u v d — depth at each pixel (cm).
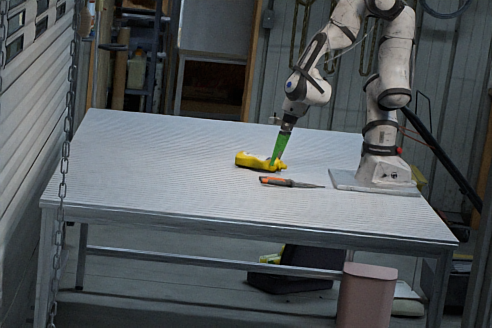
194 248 675.6
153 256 577.1
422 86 760.0
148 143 490.7
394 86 426.3
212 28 833.1
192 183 423.9
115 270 621.7
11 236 403.9
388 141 438.6
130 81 900.1
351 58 758.4
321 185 439.1
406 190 435.1
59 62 532.3
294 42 738.9
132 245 670.7
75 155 453.9
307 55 431.9
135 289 593.4
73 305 561.7
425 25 749.7
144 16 1035.0
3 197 382.4
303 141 525.1
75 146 471.1
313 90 433.7
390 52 429.9
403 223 392.4
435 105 762.7
